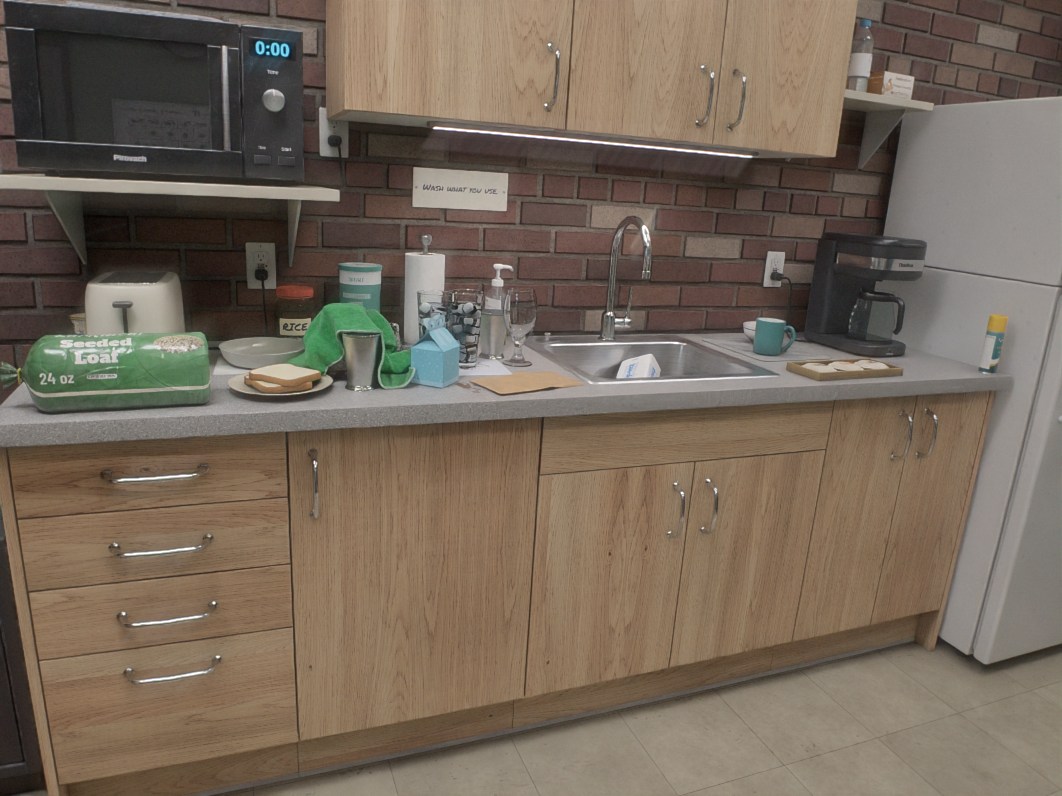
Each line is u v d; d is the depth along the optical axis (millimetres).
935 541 2197
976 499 2214
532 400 1536
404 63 1551
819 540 2012
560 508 1679
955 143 2224
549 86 1675
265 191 1429
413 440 1507
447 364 1577
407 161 1935
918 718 2019
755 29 1822
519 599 1705
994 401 2147
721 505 1850
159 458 1337
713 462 1804
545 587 1723
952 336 2269
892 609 2208
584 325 2244
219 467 1381
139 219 1738
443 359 1556
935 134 2288
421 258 1855
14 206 1645
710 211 2303
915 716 2026
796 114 1929
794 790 1745
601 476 1696
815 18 1874
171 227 1768
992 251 2131
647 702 2027
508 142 2018
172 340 1322
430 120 1679
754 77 1856
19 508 1272
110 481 1282
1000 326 2026
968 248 2203
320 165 1854
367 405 1423
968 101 2554
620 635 1844
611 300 2146
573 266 2178
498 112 1650
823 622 2109
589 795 1698
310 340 1547
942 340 2303
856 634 2278
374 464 1490
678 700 2045
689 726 1945
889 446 2014
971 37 2487
